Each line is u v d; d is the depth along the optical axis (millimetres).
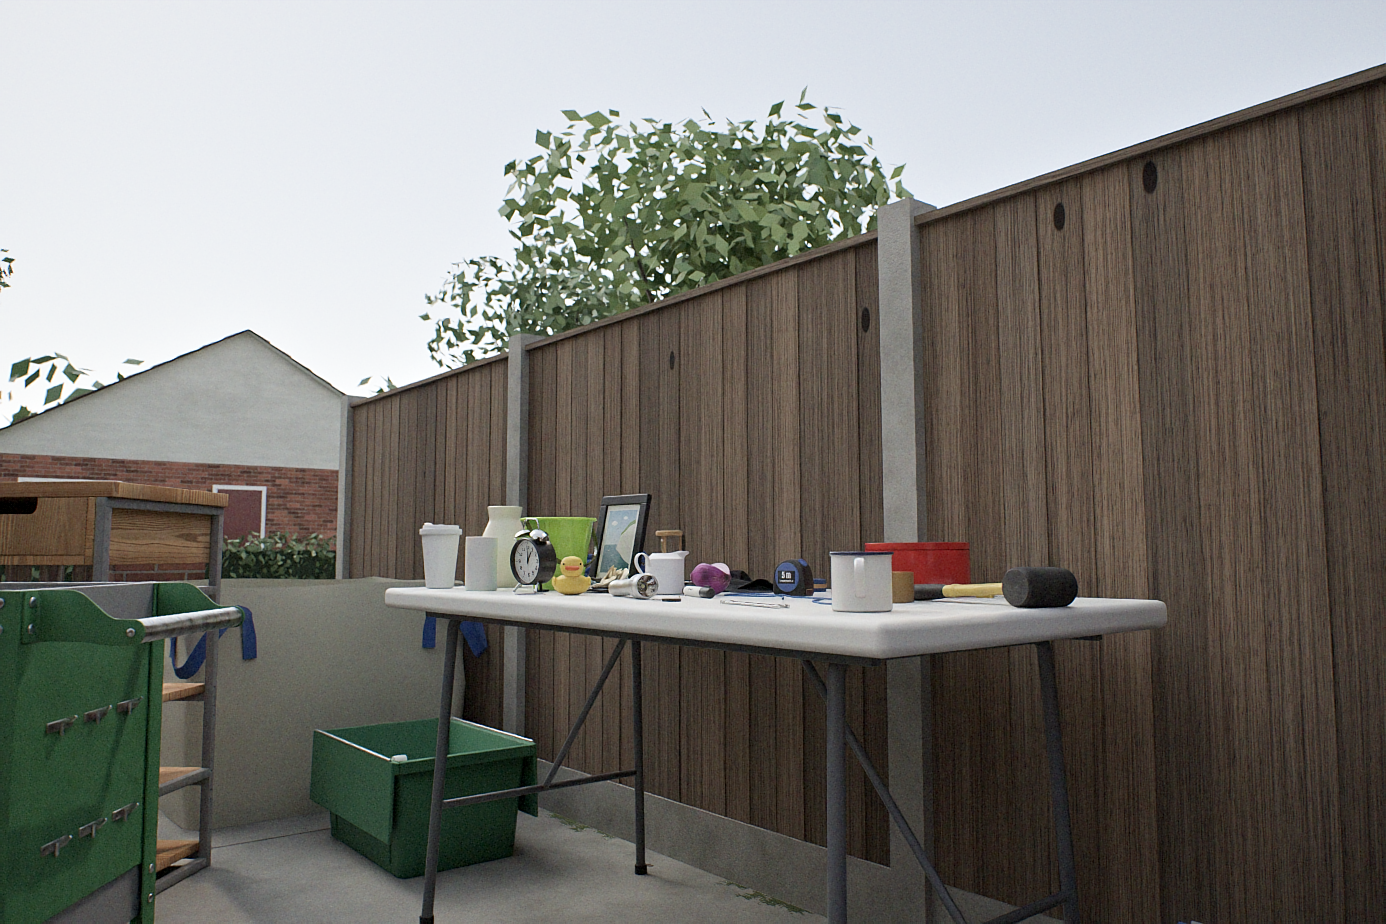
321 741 2873
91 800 1259
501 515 2352
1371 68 1476
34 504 2562
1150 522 1722
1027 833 1869
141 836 1385
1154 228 1745
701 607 1465
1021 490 1923
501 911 2282
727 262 9712
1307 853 1498
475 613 1962
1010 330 1963
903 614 1279
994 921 1485
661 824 2725
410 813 2516
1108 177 1818
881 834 2140
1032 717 1875
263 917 2238
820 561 2329
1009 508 1942
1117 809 1736
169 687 2577
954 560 1745
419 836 2531
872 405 2231
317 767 2880
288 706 3098
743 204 7883
